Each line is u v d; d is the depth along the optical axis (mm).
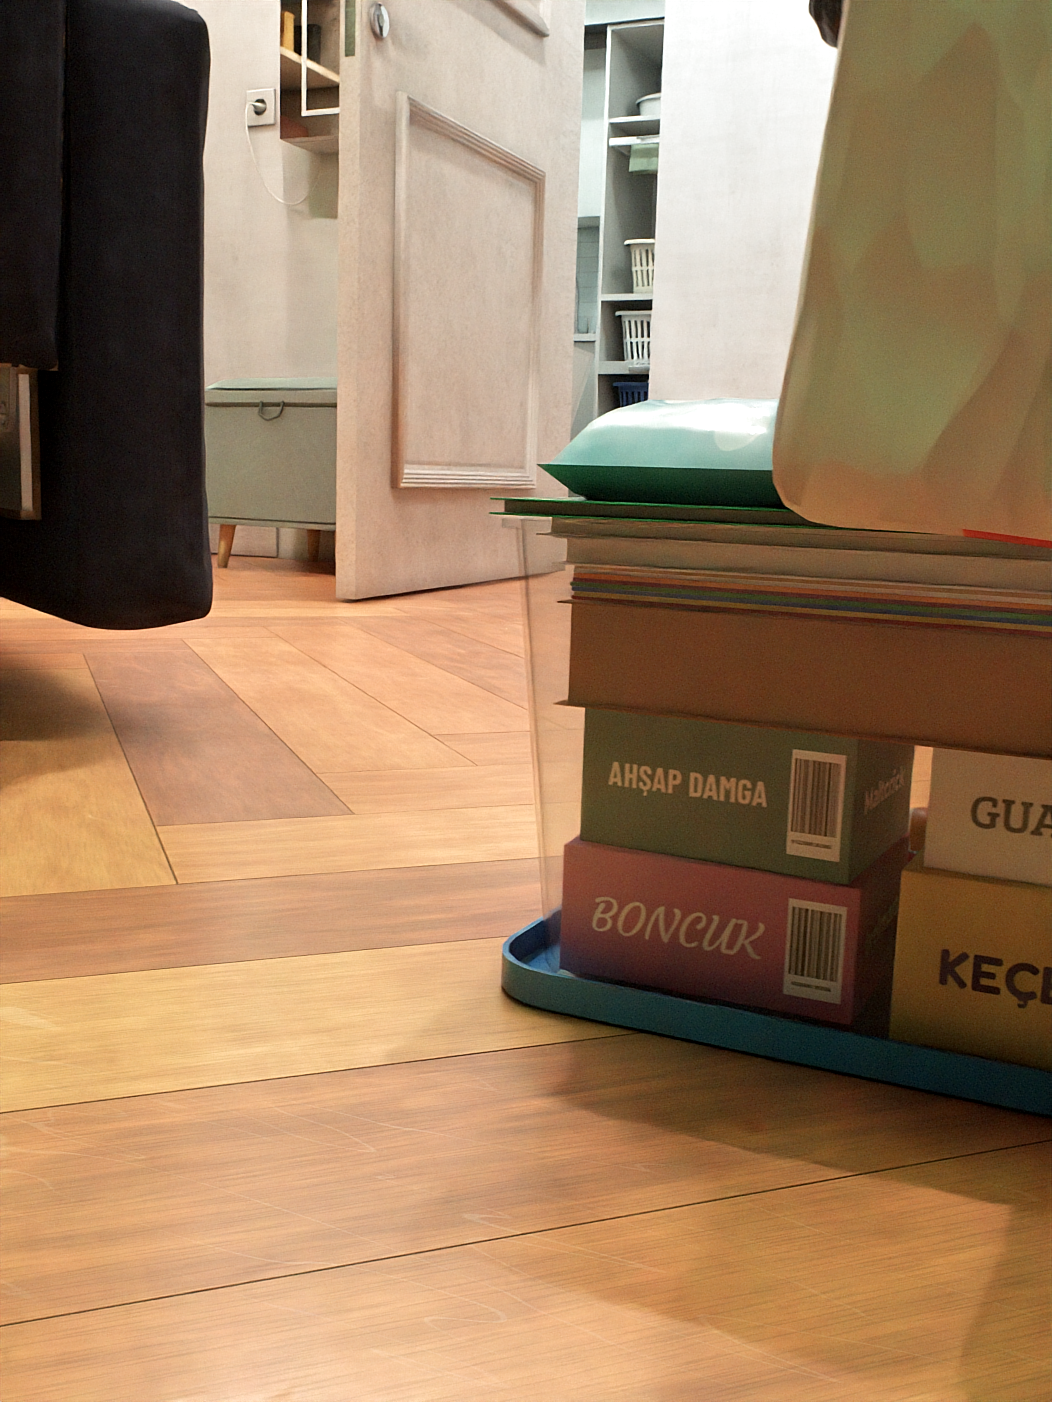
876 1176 472
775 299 4258
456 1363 366
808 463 423
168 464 1162
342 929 708
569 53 3154
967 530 411
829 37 1517
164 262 1134
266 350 3481
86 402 1116
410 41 2420
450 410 2688
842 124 409
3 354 1088
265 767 1083
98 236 1097
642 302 6499
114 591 1150
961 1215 448
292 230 3402
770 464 543
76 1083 523
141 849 843
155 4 1104
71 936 685
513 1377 361
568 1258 417
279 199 3405
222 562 3150
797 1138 498
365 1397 351
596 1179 464
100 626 1156
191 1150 475
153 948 672
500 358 2878
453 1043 571
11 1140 478
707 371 4376
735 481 553
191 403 1175
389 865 825
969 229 394
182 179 1139
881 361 409
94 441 1123
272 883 782
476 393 2788
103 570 1142
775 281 4250
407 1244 422
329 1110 508
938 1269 417
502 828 920
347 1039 572
